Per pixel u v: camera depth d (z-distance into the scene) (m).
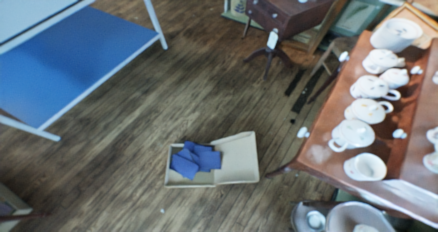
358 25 1.816
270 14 1.165
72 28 1.672
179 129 1.471
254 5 1.231
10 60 1.484
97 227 1.154
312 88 1.679
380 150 0.646
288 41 1.921
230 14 2.126
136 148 1.393
